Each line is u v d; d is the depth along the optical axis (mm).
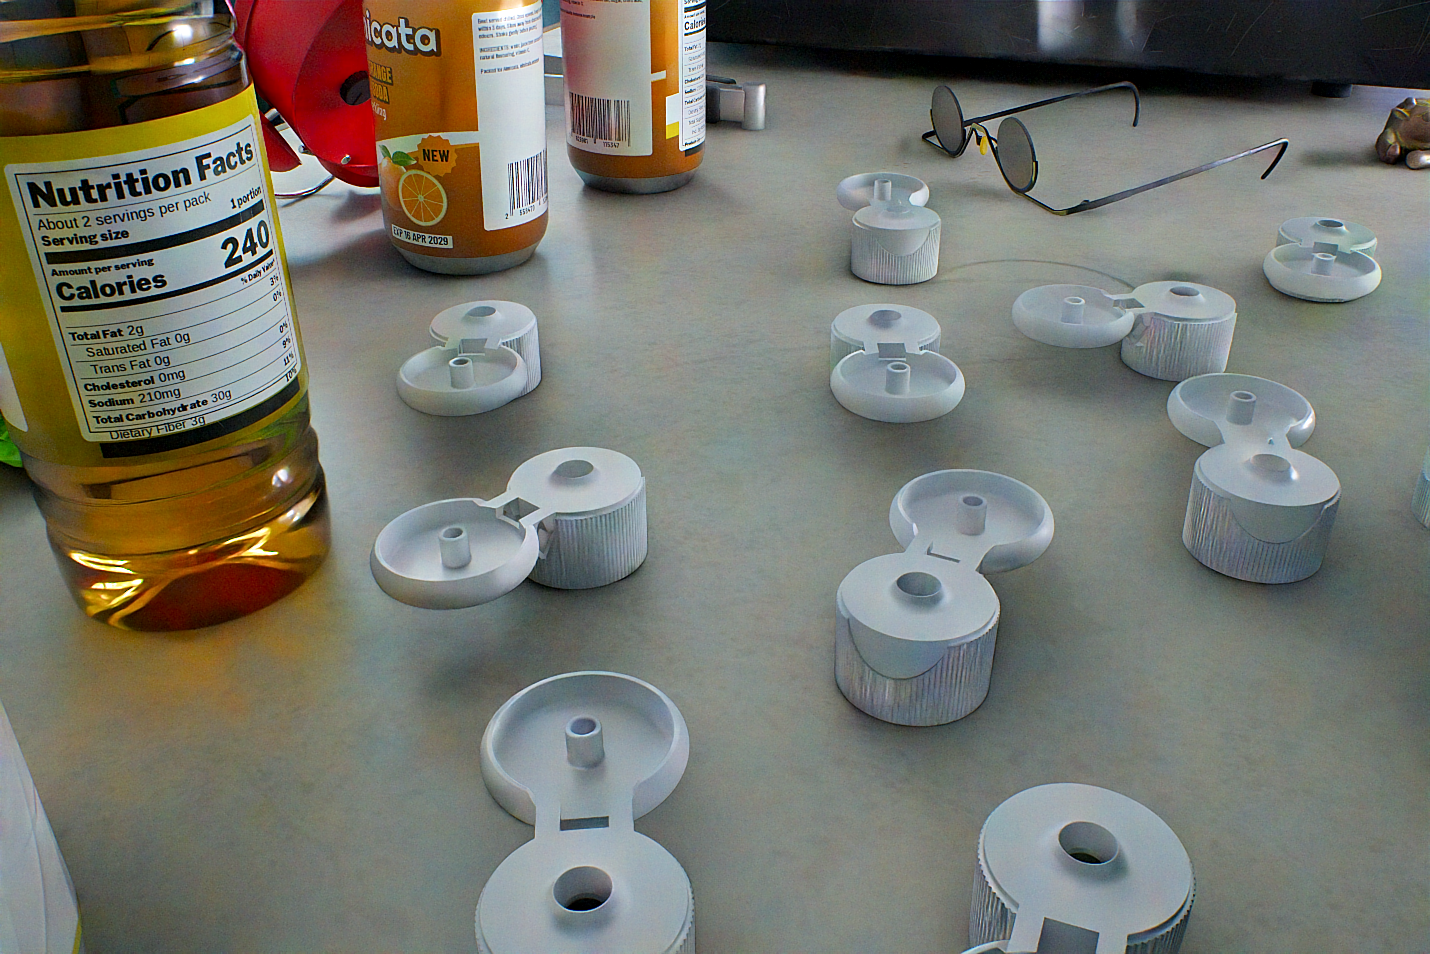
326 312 461
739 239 523
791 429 373
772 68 816
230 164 254
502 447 366
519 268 497
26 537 328
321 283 487
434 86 445
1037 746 252
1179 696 264
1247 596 295
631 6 530
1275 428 332
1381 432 365
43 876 178
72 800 243
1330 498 292
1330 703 261
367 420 383
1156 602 294
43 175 232
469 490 345
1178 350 392
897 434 369
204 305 256
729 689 269
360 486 348
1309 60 687
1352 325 434
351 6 474
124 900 221
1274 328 433
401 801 241
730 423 377
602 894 195
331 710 265
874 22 769
